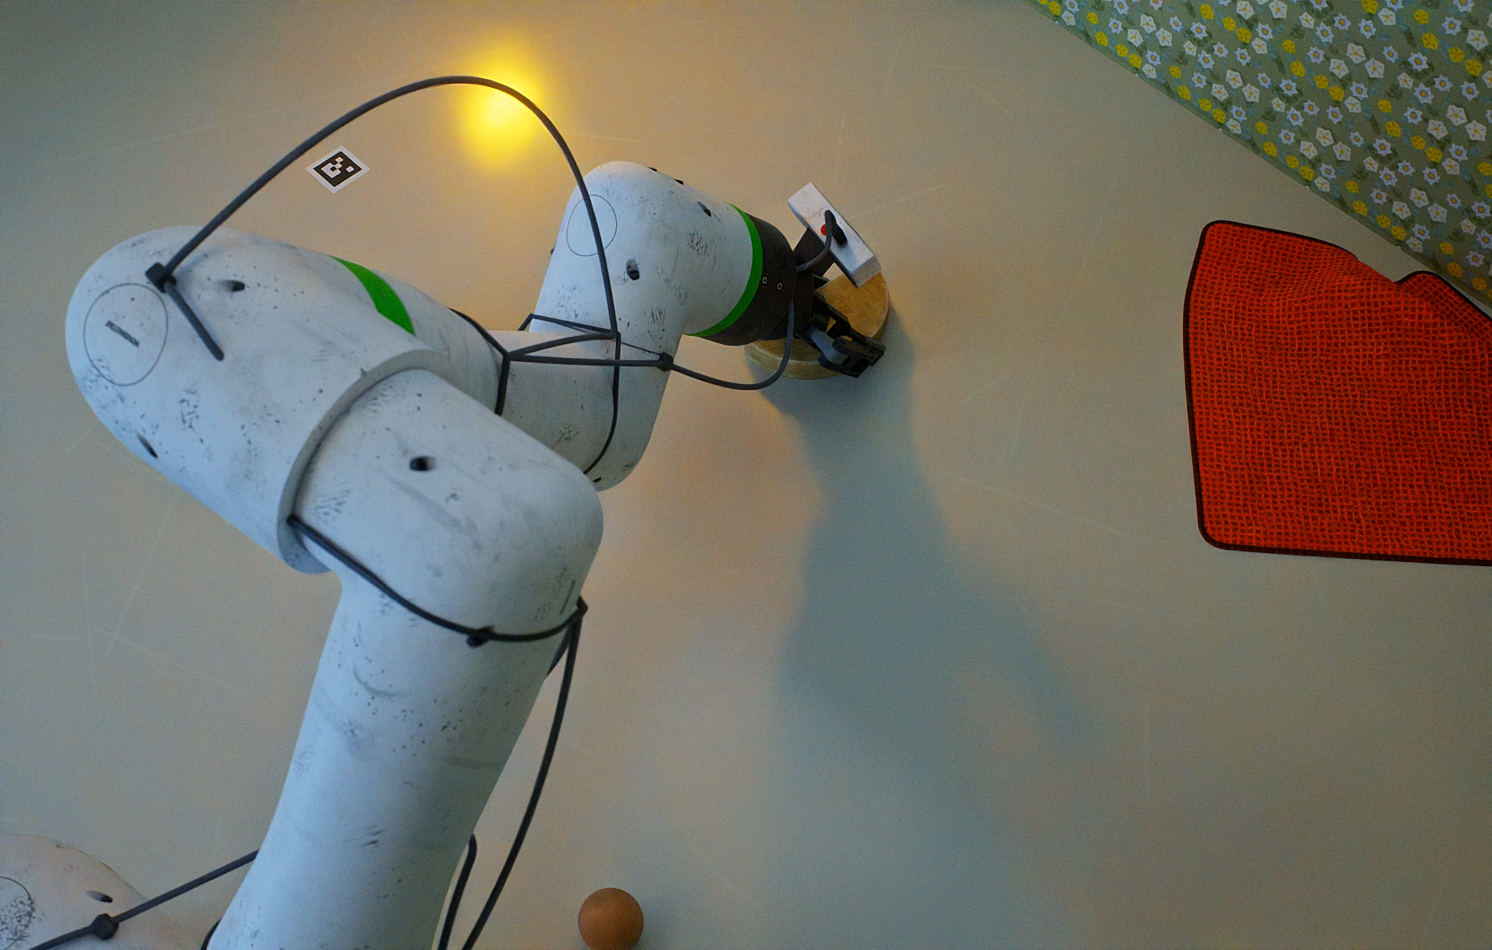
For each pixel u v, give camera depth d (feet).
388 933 3.033
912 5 5.979
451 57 5.836
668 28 5.914
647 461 4.999
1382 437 5.048
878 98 5.750
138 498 4.924
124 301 2.898
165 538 4.856
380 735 2.841
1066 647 4.695
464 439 2.784
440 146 5.627
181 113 5.696
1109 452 5.025
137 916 3.516
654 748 4.535
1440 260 5.337
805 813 4.443
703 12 5.955
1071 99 5.752
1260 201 5.526
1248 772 4.509
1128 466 5.000
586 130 5.667
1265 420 5.076
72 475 4.963
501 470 2.751
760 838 4.408
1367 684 4.643
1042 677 4.648
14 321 5.248
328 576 4.796
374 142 5.635
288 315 2.867
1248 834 4.421
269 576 4.795
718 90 5.764
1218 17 5.412
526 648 2.818
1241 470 4.985
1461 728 4.578
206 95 5.739
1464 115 4.971
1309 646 4.701
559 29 5.908
